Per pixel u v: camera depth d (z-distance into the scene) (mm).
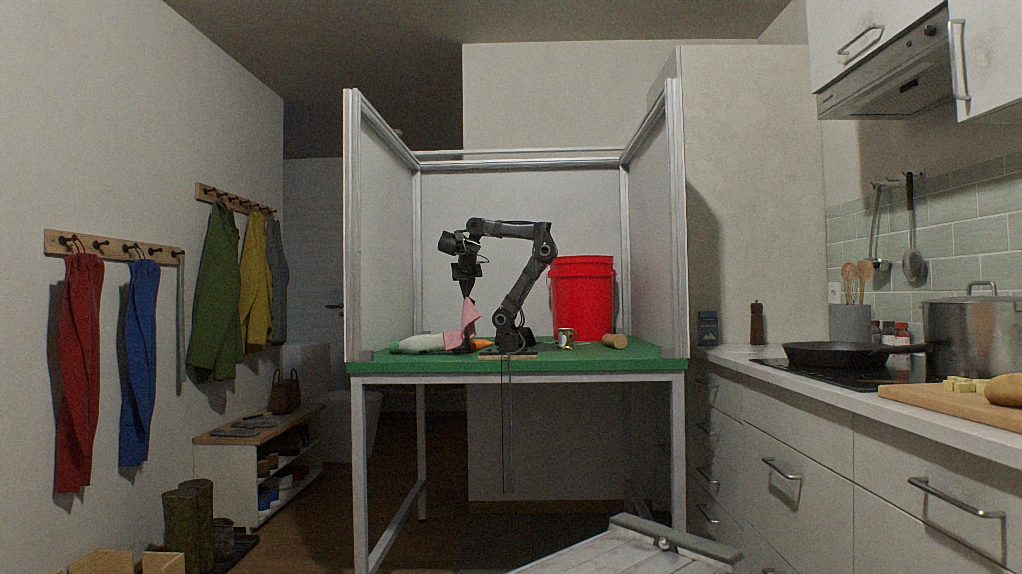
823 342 1701
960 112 1125
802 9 2458
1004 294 1416
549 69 2981
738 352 1966
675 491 1749
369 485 3362
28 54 1738
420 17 2696
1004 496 740
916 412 931
